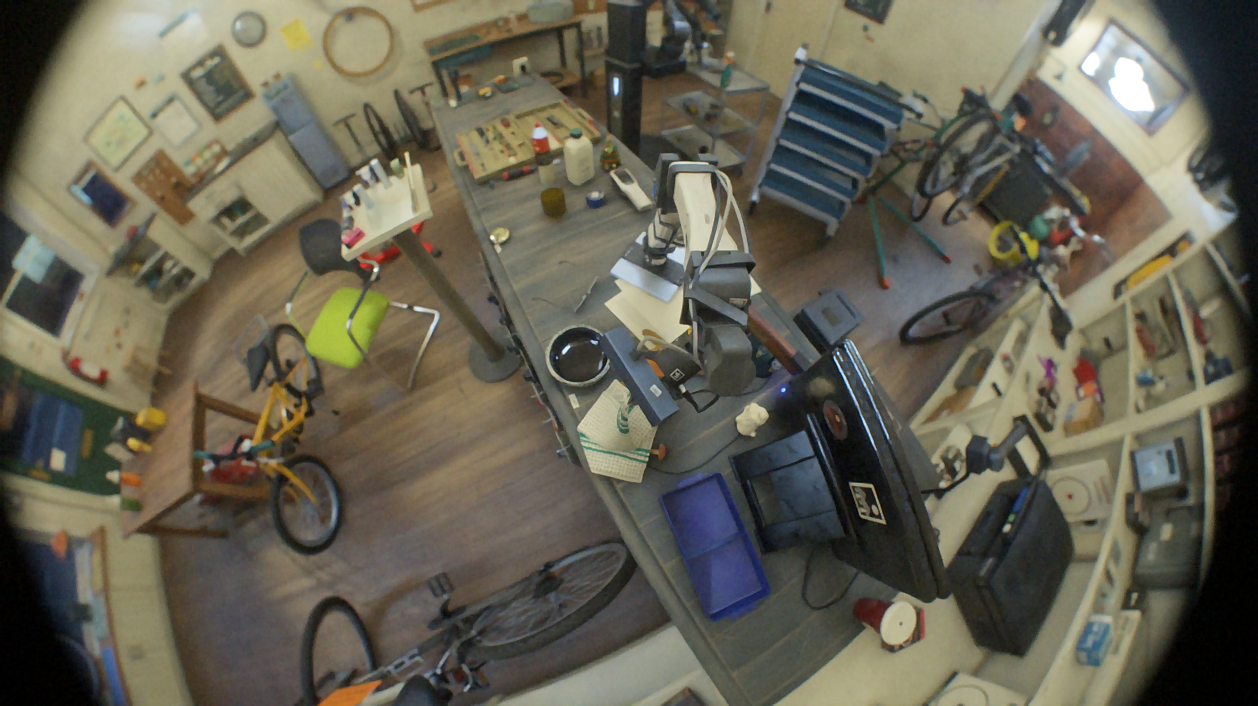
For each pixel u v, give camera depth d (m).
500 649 0.642
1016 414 0.754
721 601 0.563
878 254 2.125
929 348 1.766
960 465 0.905
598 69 3.119
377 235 0.739
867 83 1.338
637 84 1.598
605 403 0.725
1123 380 0.579
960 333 1.814
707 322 0.385
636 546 0.626
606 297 0.897
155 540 1.002
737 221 2.228
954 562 0.560
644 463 0.688
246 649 0.878
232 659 0.813
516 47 2.727
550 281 0.923
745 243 0.384
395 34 2.015
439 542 1.341
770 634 0.524
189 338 1.876
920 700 0.410
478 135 1.275
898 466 0.358
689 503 0.660
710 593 0.572
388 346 1.814
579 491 1.470
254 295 2.058
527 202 1.078
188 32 0.806
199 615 0.882
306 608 1.093
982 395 1.072
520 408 1.651
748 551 0.606
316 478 1.436
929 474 0.753
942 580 0.274
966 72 1.403
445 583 1.133
